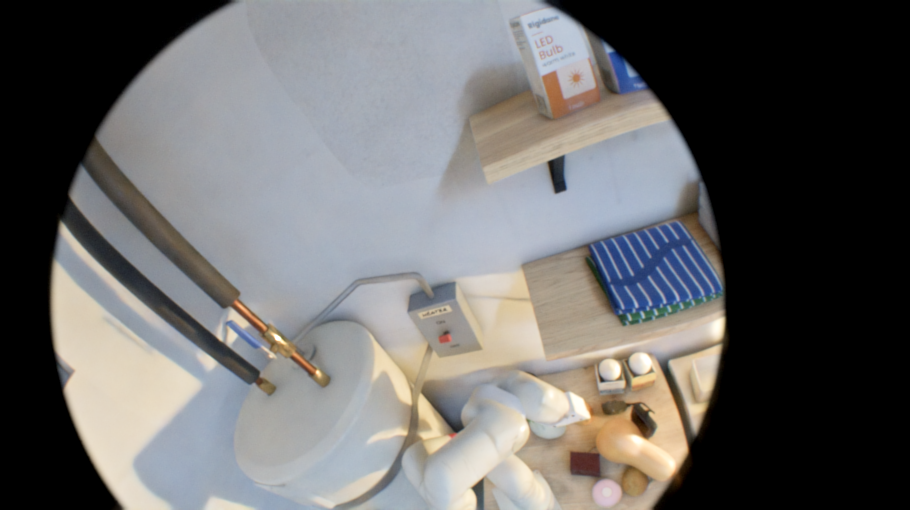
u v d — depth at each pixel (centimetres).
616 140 47.5
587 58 25.5
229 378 89.2
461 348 84.4
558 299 57.1
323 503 65.3
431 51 43.9
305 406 68.5
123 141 61.8
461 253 70.6
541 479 70.8
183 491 67.3
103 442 54.8
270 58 47.6
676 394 76.5
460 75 45.8
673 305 41.7
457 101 48.7
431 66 45.5
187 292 84.5
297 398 71.9
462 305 74.7
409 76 47.2
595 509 64.3
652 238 50.4
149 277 75.4
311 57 46.9
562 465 76.3
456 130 52.1
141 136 60.6
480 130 40.8
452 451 45.3
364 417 61.6
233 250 81.9
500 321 84.4
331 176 62.4
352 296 87.1
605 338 46.5
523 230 63.7
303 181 64.1
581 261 60.5
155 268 77.5
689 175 47.2
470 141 53.1
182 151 62.6
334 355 76.9
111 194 38.8
